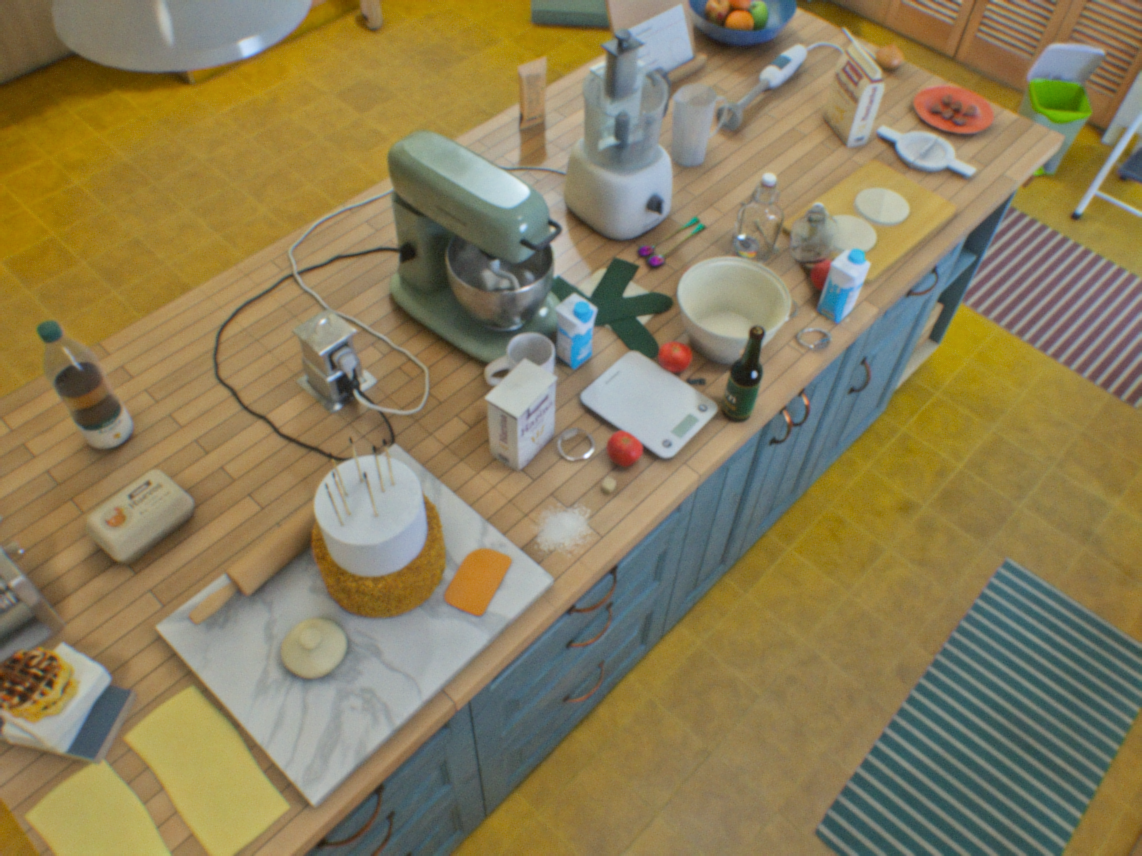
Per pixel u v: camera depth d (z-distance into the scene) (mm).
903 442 2955
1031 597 2642
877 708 2443
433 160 1735
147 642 1533
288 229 3435
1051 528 2786
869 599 2628
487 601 1570
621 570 1817
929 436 2973
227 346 1911
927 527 2773
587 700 2249
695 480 1761
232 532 1658
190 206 3490
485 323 1849
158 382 1850
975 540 2752
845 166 2321
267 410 1819
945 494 2844
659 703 2431
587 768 2327
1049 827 2276
